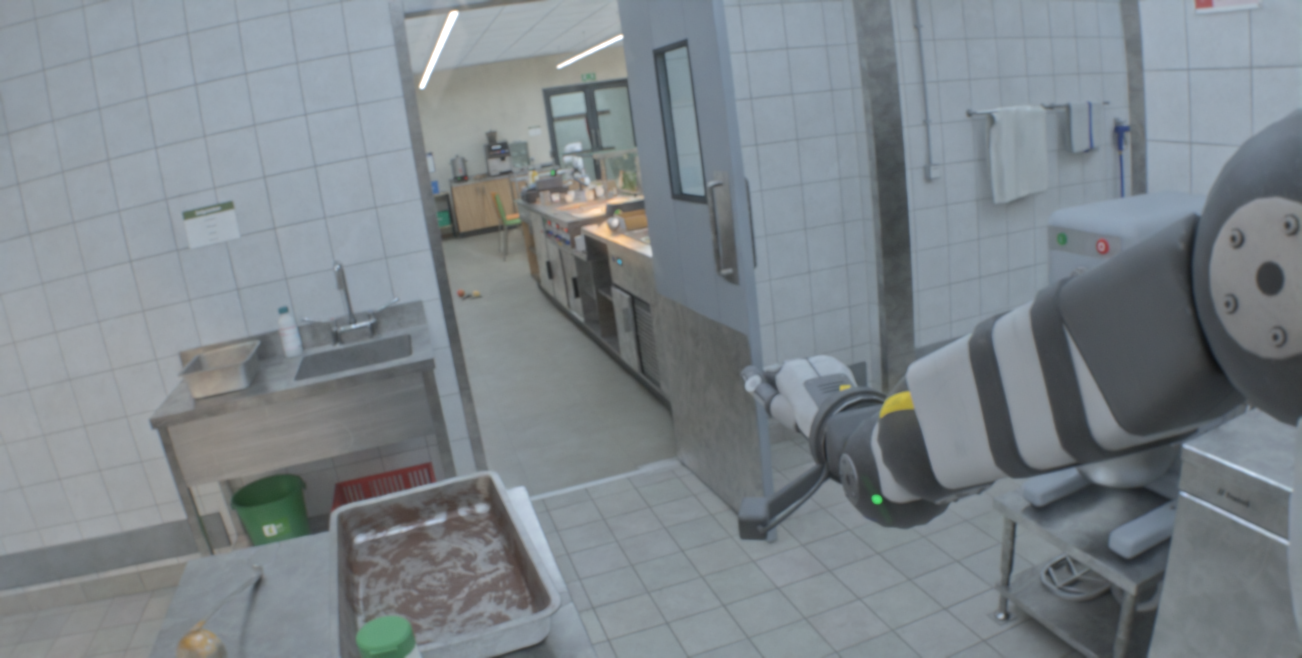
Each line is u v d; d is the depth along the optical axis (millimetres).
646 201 3325
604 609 2629
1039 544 2561
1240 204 162
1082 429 240
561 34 10296
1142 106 1954
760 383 609
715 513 3170
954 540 2695
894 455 363
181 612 1212
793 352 3638
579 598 2712
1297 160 149
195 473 2451
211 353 2727
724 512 3166
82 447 2790
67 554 2838
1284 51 1490
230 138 2718
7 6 2318
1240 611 1194
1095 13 3726
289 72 2726
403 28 2807
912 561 2621
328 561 1353
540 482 3667
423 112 12755
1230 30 1615
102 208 2621
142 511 2926
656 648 2388
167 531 2958
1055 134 3814
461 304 7802
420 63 10872
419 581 1258
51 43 2408
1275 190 152
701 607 2566
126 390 2803
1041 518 1992
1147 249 208
